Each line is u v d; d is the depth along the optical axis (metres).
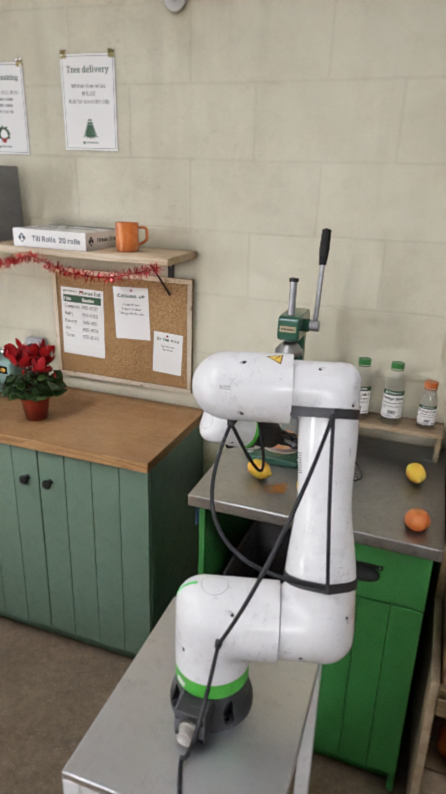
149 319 2.194
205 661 0.979
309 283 1.956
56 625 2.234
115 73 1.955
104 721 1.035
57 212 2.200
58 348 2.379
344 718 1.733
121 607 2.082
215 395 0.976
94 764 0.962
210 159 1.937
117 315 2.236
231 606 0.970
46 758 1.852
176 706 0.990
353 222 1.845
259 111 1.836
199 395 0.993
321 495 0.974
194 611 0.971
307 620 0.959
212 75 1.851
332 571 0.958
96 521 1.990
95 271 2.203
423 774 1.727
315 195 1.859
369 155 1.768
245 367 0.978
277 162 1.866
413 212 1.777
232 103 1.857
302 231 1.909
